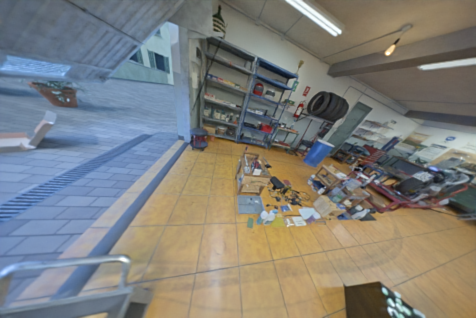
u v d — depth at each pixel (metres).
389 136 4.290
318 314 0.719
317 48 2.152
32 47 0.793
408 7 1.087
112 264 0.653
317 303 0.762
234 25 1.916
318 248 1.103
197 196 1.214
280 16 1.704
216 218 1.068
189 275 0.705
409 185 2.259
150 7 1.043
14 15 0.631
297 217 1.345
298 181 2.125
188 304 0.611
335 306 0.774
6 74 0.804
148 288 0.618
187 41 1.365
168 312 0.573
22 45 0.747
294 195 1.705
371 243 1.349
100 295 0.339
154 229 0.855
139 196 1.029
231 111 2.768
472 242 2.014
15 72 0.841
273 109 2.908
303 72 2.509
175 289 0.642
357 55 1.974
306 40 2.035
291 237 1.122
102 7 0.833
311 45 2.124
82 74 1.197
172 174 1.376
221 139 2.806
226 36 1.979
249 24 1.937
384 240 1.448
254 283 0.759
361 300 0.729
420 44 1.349
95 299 0.332
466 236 2.141
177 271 0.704
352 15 1.337
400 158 4.117
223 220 1.071
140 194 1.049
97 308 0.321
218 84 2.388
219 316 0.607
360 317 0.678
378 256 1.217
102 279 0.599
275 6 1.565
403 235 1.642
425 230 1.921
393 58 1.560
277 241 1.048
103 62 1.239
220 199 1.267
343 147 4.127
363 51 1.836
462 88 1.908
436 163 3.728
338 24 1.441
